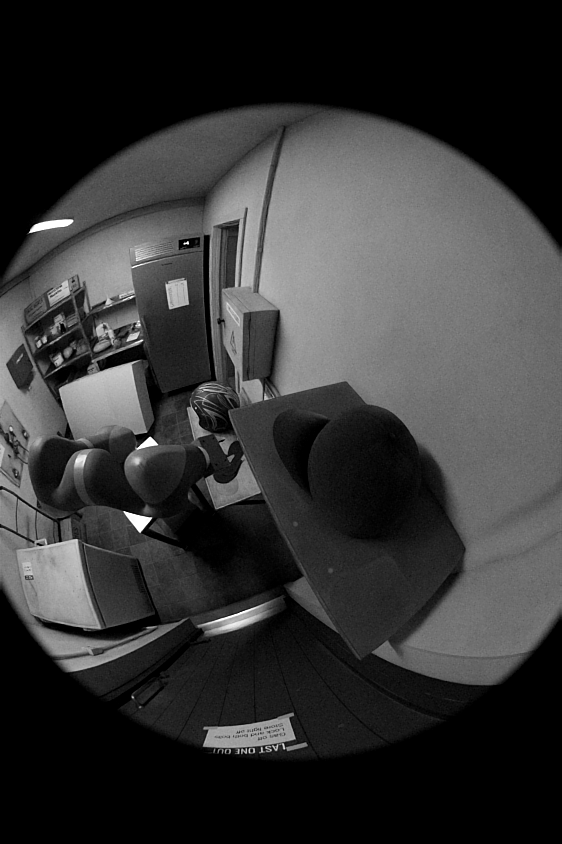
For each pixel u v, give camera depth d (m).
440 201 0.092
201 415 1.010
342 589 0.209
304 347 0.571
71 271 0.781
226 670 0.396
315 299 0.451
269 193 0.378
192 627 1.024
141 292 1.261
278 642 0.606
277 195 0.358
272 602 1.328
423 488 0.316
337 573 0.222
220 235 1.094
